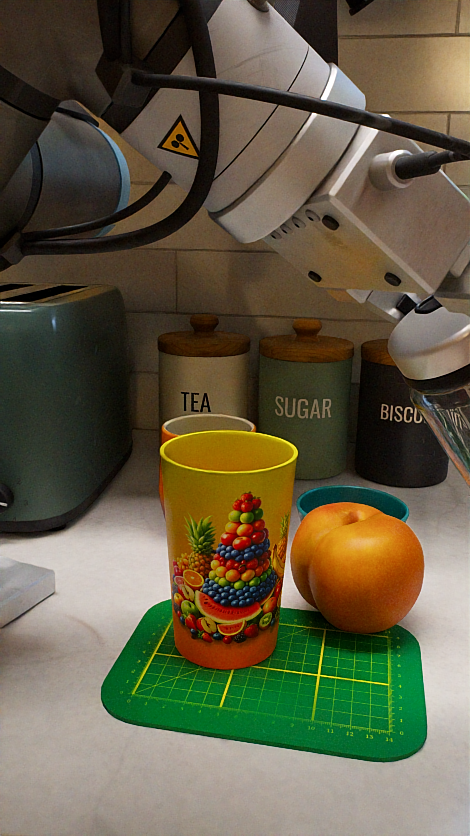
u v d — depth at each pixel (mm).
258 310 847
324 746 359
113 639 453
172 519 406
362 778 343
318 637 454
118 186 355
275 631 434
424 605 501
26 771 343
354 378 849
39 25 203
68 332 587
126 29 194
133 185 833
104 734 369
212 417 619
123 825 314
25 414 566
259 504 389
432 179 230
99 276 868
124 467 770
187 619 418
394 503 599
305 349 703
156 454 815
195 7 198
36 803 324
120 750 358
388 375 702
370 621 434
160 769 346
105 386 676
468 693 407
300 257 292
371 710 387
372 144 220
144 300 866
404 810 325
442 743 367
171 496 401
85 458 628
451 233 237
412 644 449
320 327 737
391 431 712
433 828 315
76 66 213
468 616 488
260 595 410
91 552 571
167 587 519
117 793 331
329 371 712
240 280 841
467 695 405
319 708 388
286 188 229
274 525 401
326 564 436
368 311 826
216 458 456
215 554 395
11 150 230
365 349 722
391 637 456
